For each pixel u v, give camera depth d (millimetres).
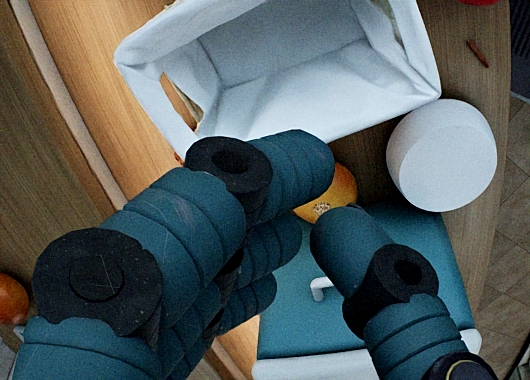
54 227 429
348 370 397
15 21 303
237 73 439
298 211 517
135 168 560
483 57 415
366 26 345
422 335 131
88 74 469
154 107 335
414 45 288
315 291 457
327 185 143
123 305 73
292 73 403
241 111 423
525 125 1444
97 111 503
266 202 123
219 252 101
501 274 2047
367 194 565
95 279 75
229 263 138
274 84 416
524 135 1474
